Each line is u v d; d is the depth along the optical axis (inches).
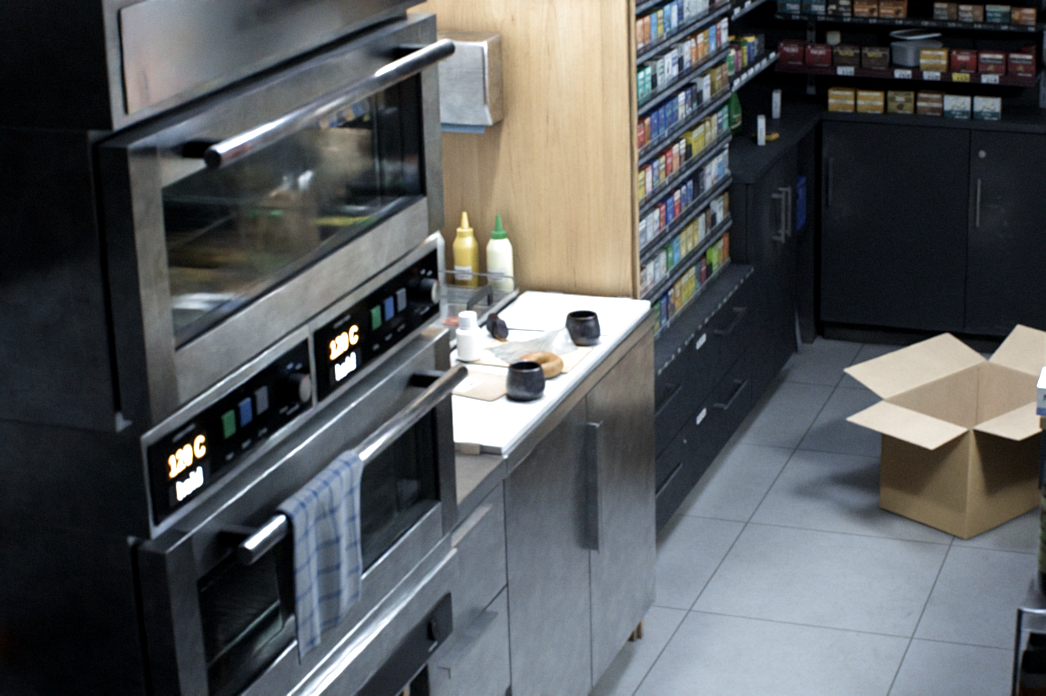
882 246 281.98
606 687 195.18
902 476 229.75
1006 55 270.35
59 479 99.80
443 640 135.96
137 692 102.24
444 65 187.60
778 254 262.20
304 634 107.78
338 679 119.75
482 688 157.04
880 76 274.47
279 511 106.82
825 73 277.15
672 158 223.72
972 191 274.93
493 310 187.80
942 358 239.60
